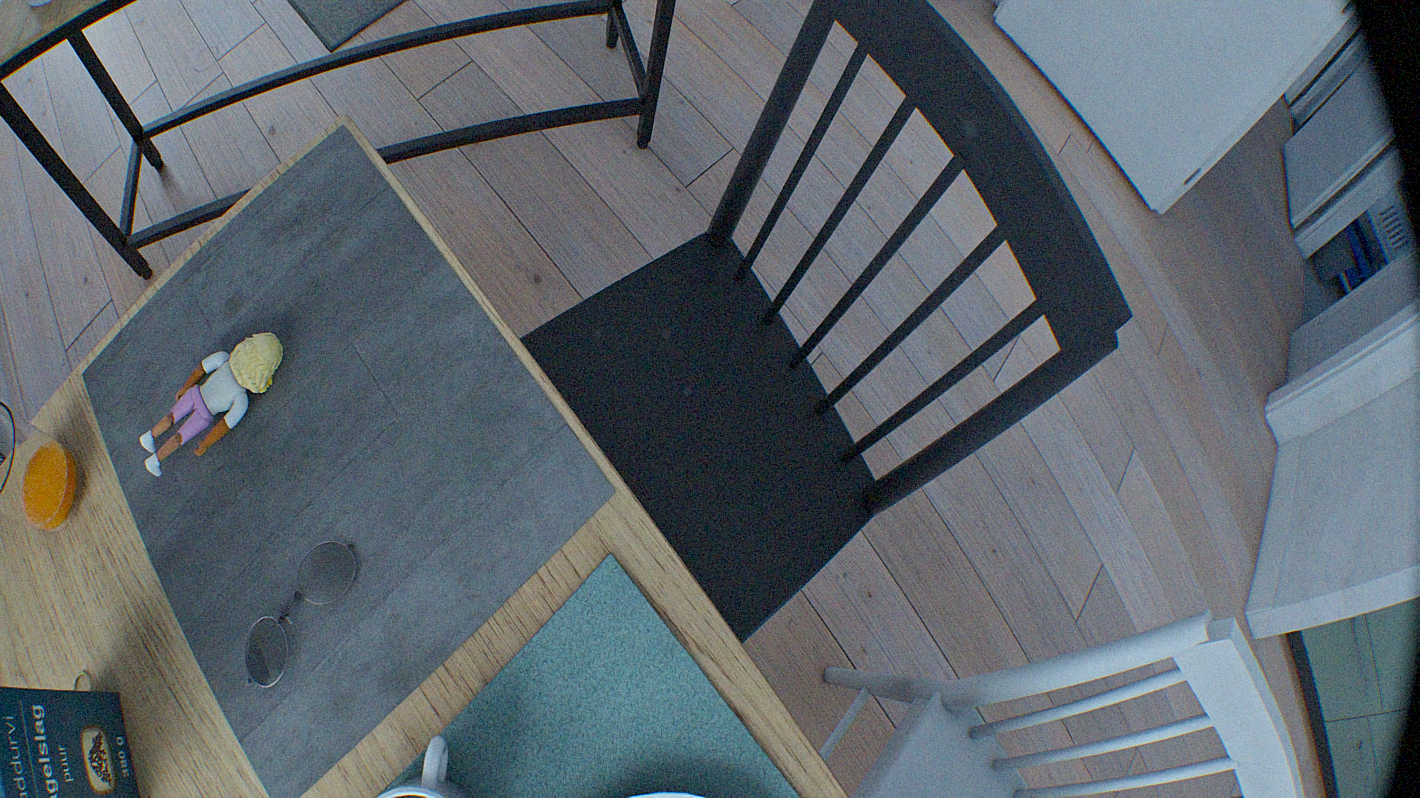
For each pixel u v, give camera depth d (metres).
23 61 0.711
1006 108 0.393
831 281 1.336
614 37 1.459
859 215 1.384
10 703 0.278
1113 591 1.159
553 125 1.286
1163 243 1.435
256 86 1.308
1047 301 0.424
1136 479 1.230
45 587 0.420
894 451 1.241
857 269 1.346
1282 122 1.824
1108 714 1.085
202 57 1.513
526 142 1.413
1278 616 0.985
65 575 0.424
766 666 1.137
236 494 0.442
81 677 0.404
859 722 1.108
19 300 1.327
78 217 1.386
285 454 0.450
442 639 0.420
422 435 0.454
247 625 0.419
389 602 0.425
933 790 0.658
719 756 0.400
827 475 0.756
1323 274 1.460
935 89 0.450
